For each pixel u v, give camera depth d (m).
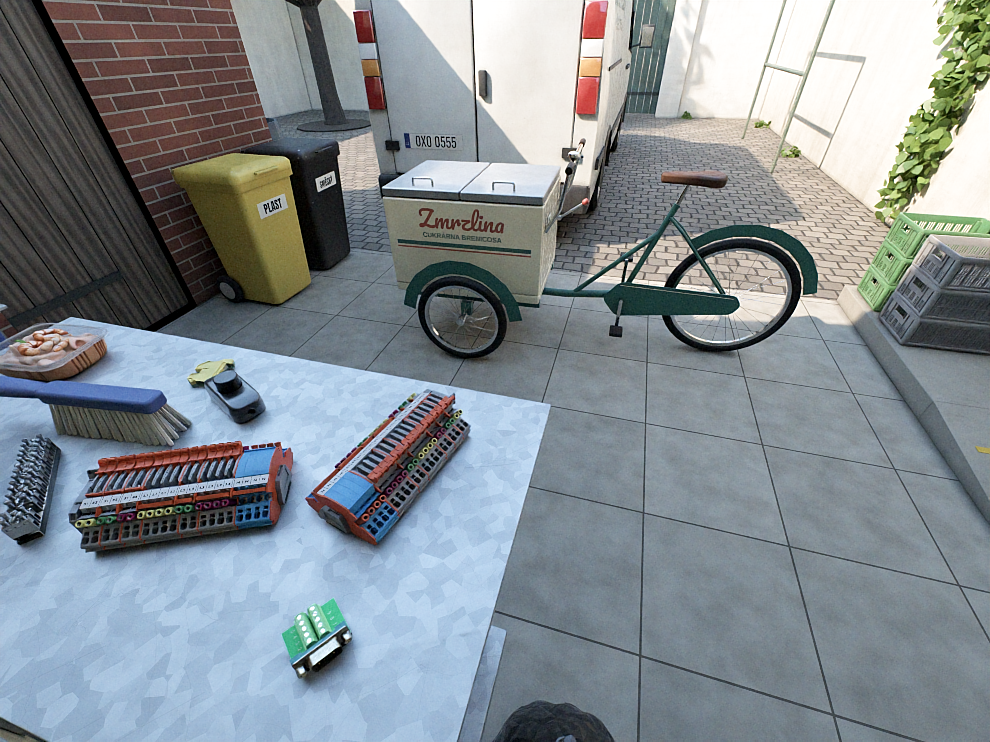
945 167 3.401
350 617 0.359
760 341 2.325
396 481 0.425
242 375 0.624
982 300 2.037
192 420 0.551
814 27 6.720
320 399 0.579
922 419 1.960
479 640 0.344
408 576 0.386
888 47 4.517
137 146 2.450
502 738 0.928
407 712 0.308
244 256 2.727
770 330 2.271
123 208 2.486
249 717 0.307
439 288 2.185
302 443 0.516
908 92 4.043
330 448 0.509
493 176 2.167
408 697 0.315
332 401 0.575
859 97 4.946
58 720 0.307
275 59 10.186
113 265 2.484
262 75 9.914
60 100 2.139
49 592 0.380
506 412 0.553
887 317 2.393
